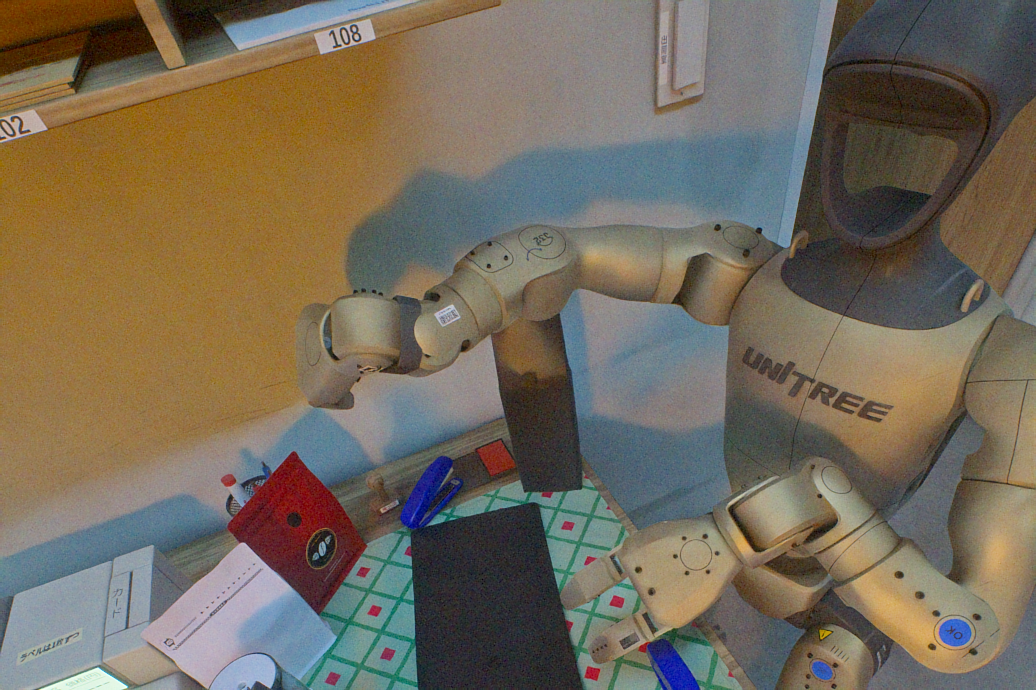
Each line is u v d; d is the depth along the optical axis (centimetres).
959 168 35.8
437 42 62.9
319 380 51.4
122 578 71.3
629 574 48.7
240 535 68.0
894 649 143.9
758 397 55.0
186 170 61.7
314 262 72.9
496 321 51.2
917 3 32.3
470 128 69.8
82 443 76.5
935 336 43.6
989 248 159.0
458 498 90.1
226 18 46.5
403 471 95.6
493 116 69.9
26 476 76.5
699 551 46.3
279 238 69.6
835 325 47.2
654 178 83.4
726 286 54.2
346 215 70.8
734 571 46.1
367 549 86.0
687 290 57.4
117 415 75.9
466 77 66.1
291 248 70.8
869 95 36.3
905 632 44.1
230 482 78.7
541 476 85.2
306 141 64.2
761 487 44.5
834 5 77.1
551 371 71.5
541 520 83.7
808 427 52.2
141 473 82.6
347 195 69.4
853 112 38.3
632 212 85.7
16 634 67.7
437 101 66.6
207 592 61.2
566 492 87.7
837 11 168.4
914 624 43.6
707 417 125.2
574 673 68.7
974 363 43.9
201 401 79.1
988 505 42.1
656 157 81.4
